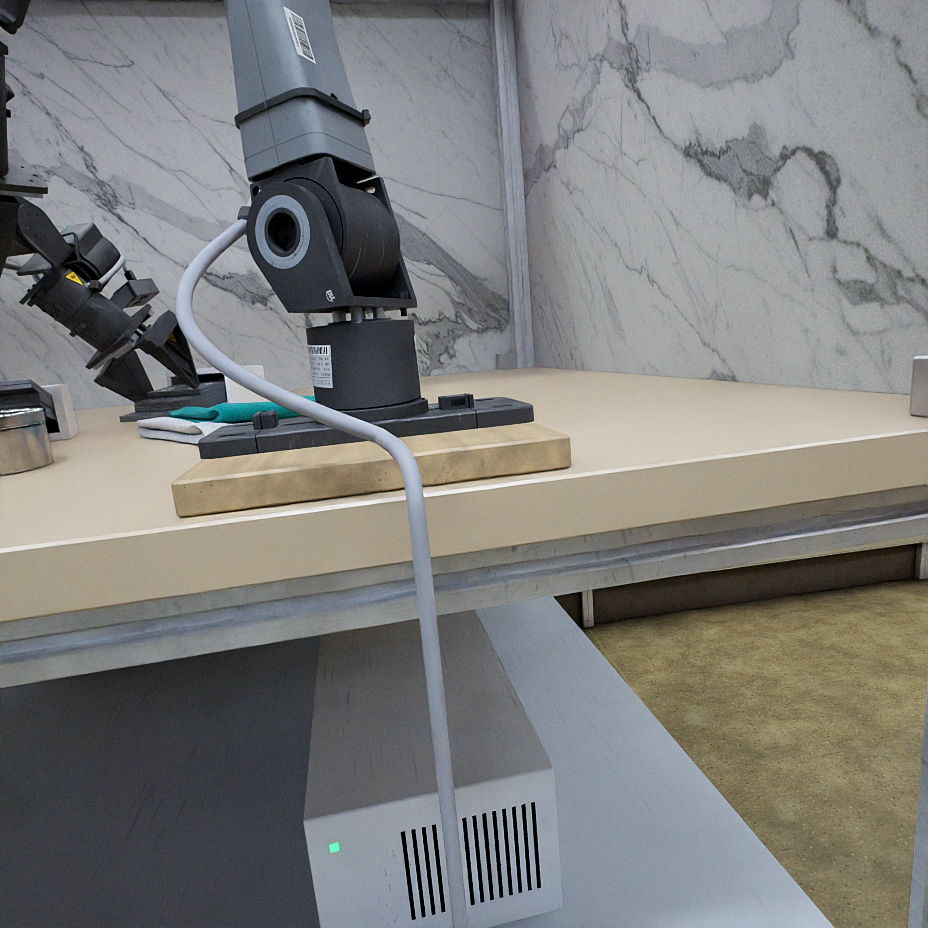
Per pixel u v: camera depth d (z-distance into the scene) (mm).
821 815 993
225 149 1173
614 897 634
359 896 576
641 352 846
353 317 331
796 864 909
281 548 268
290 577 271
